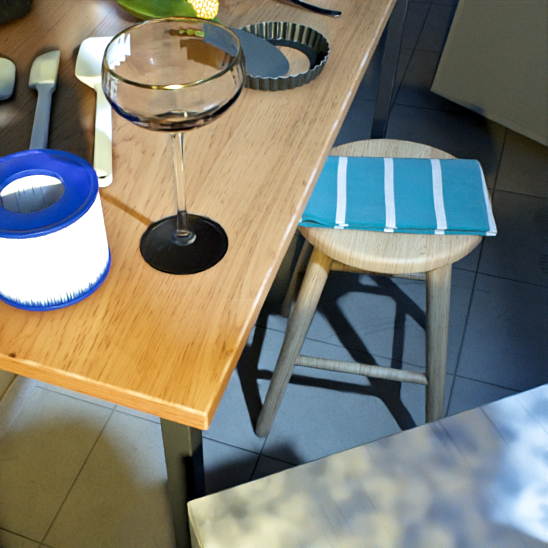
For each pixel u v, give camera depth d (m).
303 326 1.210
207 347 0.567
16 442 1.437
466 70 1.887
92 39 0.855
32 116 0.791
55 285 0.587
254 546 0.486
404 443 0.526
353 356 1.508
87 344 0.579
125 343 0.576
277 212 0.661
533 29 1.720
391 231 1.068
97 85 0.801
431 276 1.094
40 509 1.340
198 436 0.617
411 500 0.498
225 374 0.552
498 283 1.605
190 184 0.696
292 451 1.377
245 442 1.397
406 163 1.159
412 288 1.615
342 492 0.506
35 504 1.347
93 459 1.399
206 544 0.489
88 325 0.591
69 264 0.578
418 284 1.621
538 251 1.657
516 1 1.726
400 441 0.528
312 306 1.183
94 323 0.592
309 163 0.702
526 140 1.915
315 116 0.751
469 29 1.840
